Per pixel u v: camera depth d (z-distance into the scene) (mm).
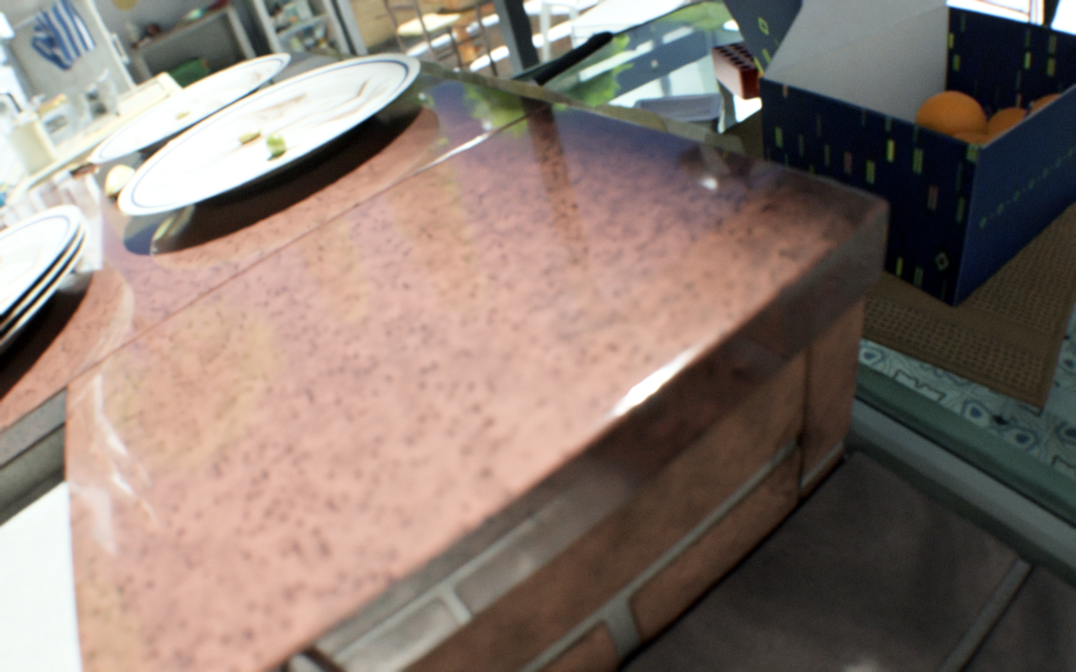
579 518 196
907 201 411
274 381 240
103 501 210
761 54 468
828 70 515
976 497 313
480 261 268
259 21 4645
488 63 4021
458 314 243
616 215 270
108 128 1474
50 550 253
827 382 281
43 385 293
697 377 200
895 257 447
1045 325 381
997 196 377
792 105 466
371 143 423
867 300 447
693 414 208
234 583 170
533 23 4642
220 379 251
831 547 297
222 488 201
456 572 173
